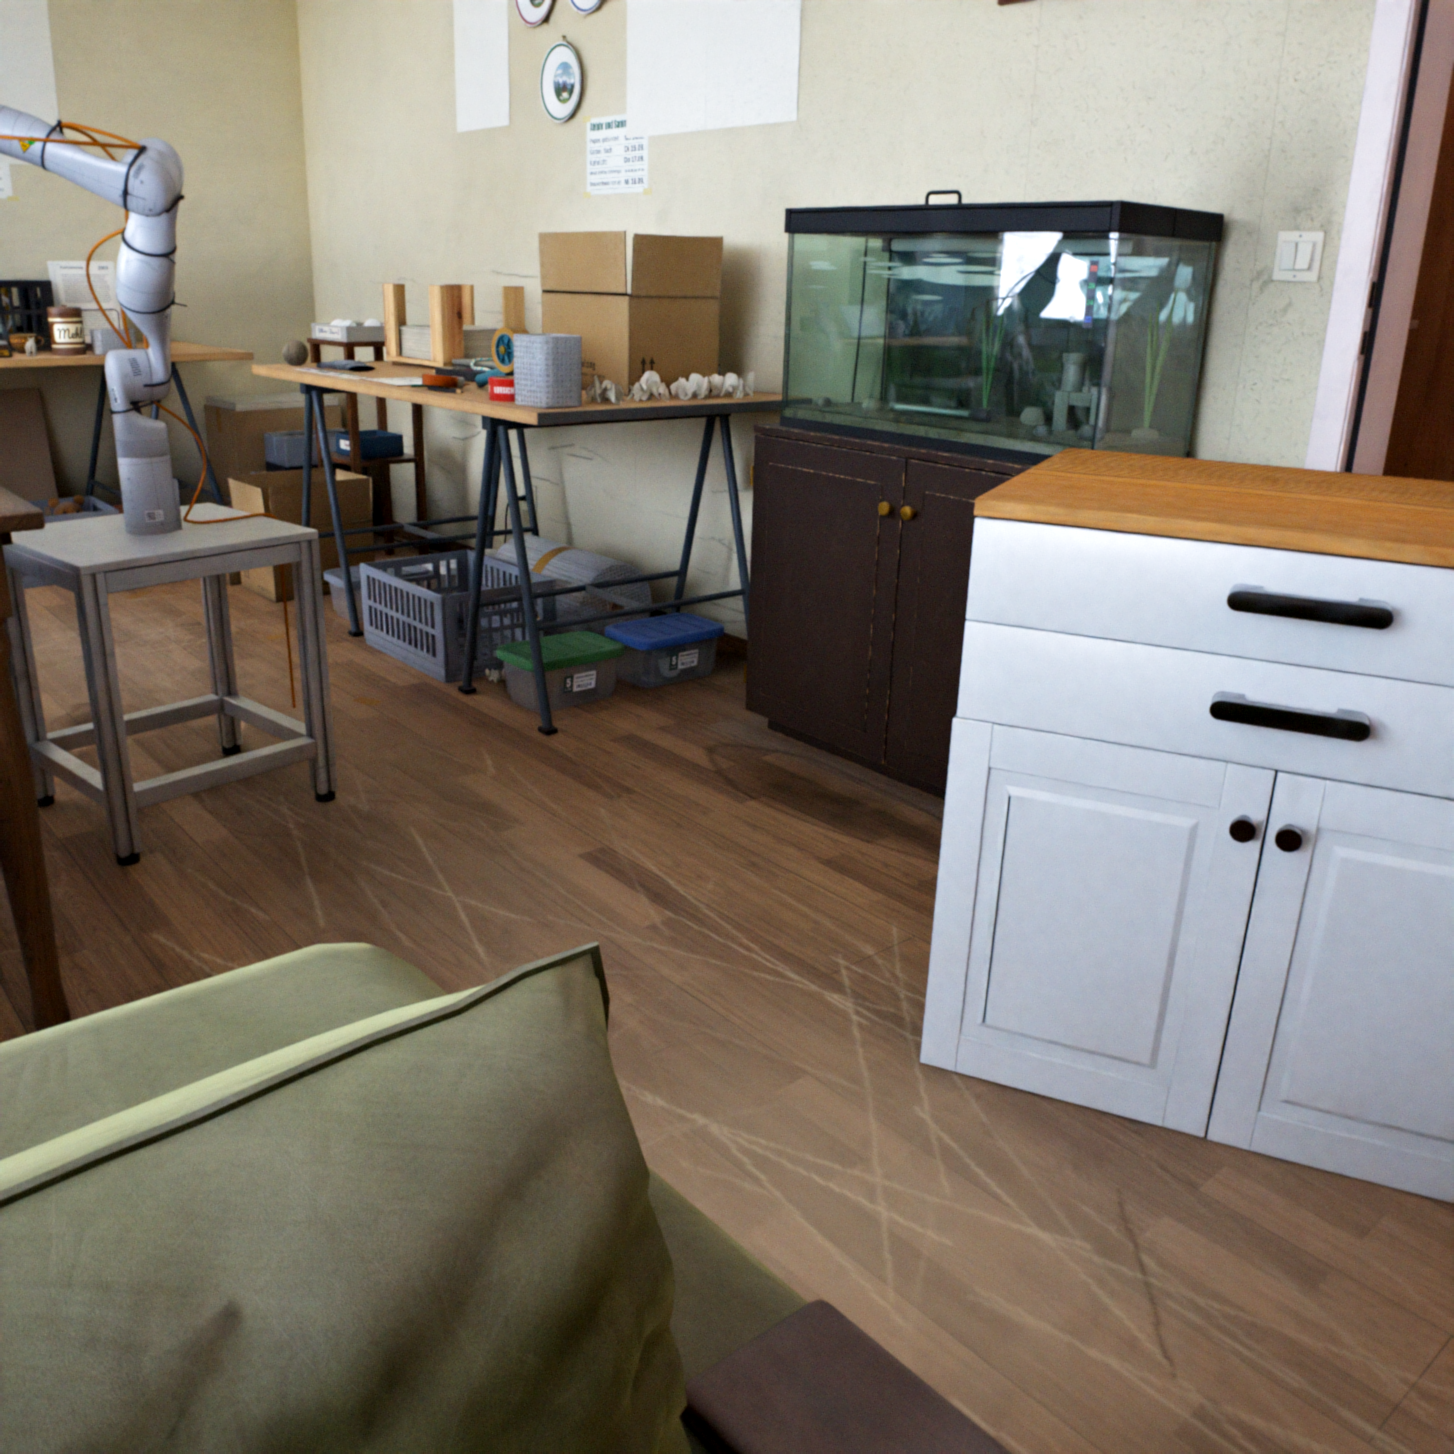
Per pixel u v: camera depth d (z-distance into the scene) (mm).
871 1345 558
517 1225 322
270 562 2320
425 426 4754
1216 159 2264
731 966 1983
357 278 4950
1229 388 2337
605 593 3251
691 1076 1706
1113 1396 1217
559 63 3678
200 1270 287
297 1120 330
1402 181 2057
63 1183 305
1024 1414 1195
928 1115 1637
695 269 3014
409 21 4286
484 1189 321
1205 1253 1405
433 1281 300
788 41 2989
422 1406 291
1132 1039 1599
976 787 1589
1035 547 1471
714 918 2130
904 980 1956
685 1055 1752
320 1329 282
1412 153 2055
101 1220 296
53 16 4384
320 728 2488
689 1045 1775
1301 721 1365
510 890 2206
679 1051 1760
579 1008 387
